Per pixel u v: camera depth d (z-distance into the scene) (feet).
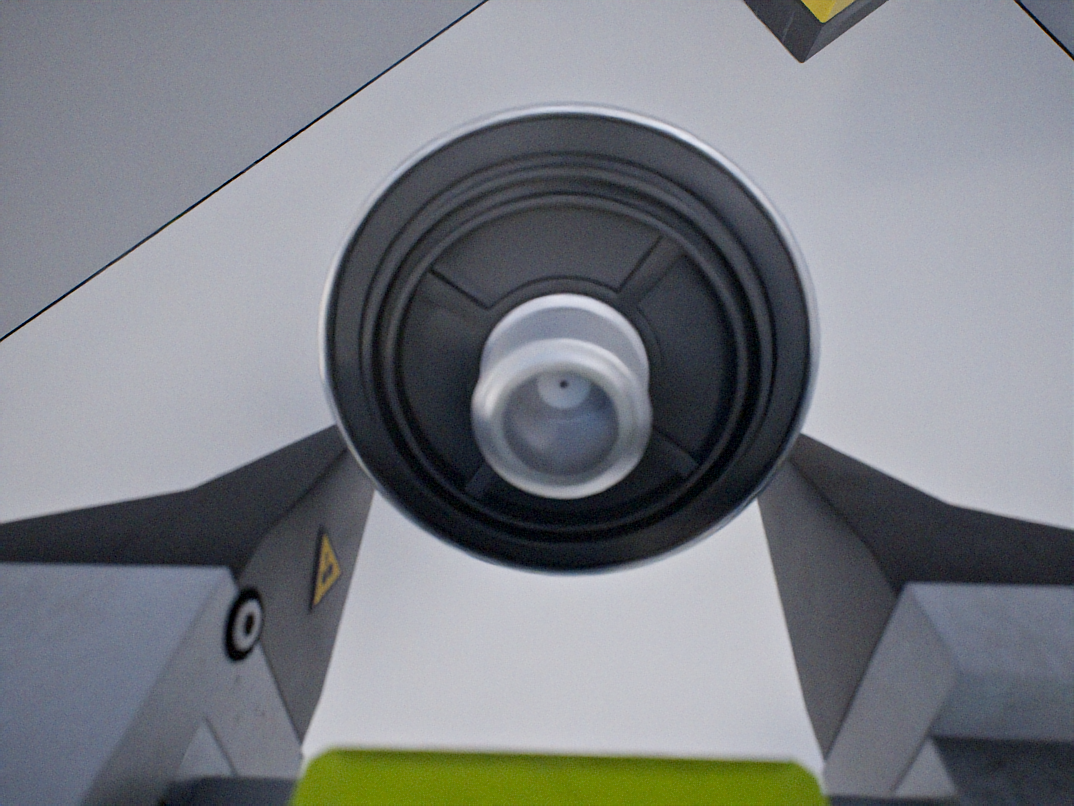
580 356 0.257
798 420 0.323
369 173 1.217
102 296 1.207
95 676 0.190
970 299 1.132
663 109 1.208
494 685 1.078
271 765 0.263
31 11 0.794
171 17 0.904
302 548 0.288
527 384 0.320
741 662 1.066
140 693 0.185
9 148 0.917
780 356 0.314
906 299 1.137
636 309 0.306
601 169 0.273
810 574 0.304
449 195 0.294
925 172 1.167
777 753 1.044
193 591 0.217
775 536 0.355
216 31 0.963
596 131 0.276
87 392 1.183
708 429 0.338
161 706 0.190
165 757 0.193
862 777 0.251
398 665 1.090
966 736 0.208
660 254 0.291
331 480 0.323
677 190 0.288
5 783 0.164
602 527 0.349
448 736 1.071
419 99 1.234
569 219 0.296
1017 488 1.084
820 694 0.291
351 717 1.082
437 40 1.249
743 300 0.307
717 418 0.334
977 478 1.089
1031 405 1.102
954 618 0.208
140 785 0.182
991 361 1.115
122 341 1.193
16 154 0.930
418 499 0.361
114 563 0.239
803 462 0.330
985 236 1.146
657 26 1.232
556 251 0.302
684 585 1.087
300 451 0.338
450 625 1.095
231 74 1.039
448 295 0.305
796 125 1.191
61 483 1.161
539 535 0.360
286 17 1.016
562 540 0.357
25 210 1.013
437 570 1.109
